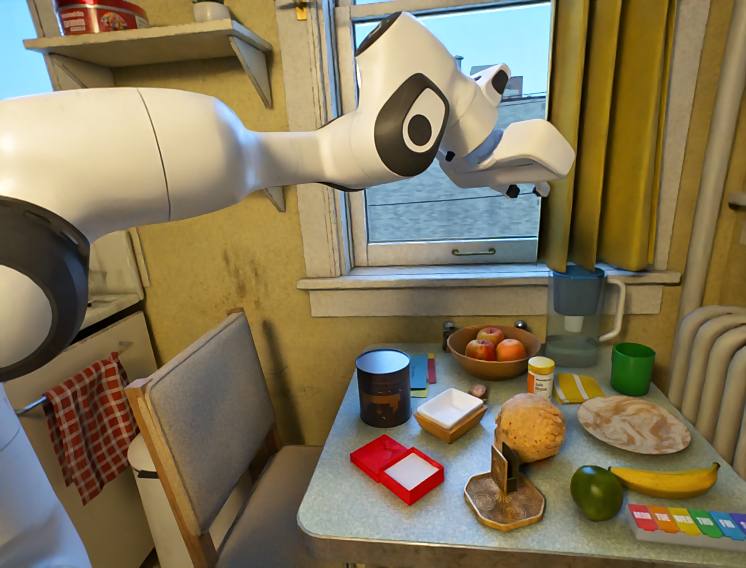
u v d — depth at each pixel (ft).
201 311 4.572
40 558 1.335
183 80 3.843
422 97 1.498
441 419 2.832
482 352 3.382
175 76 3.841
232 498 3.928
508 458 2.184
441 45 1.586
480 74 1.856
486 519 2.087
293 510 3.419
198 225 4.265
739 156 3.459
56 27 3.784
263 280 4.360
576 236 3.631
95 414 3.671
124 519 4.233
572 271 3.585
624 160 3.342
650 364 3.005
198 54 3.565
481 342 3.520
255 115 3.856
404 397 2.910
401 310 4.201
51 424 3.364
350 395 3.346
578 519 2.107
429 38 1.545
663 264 3.733
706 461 2.436
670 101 3.344
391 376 2.804
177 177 1.109
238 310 3.732
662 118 3.218
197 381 2.964
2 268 0.831
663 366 4.090
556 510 2.166
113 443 3.849
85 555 1.482
